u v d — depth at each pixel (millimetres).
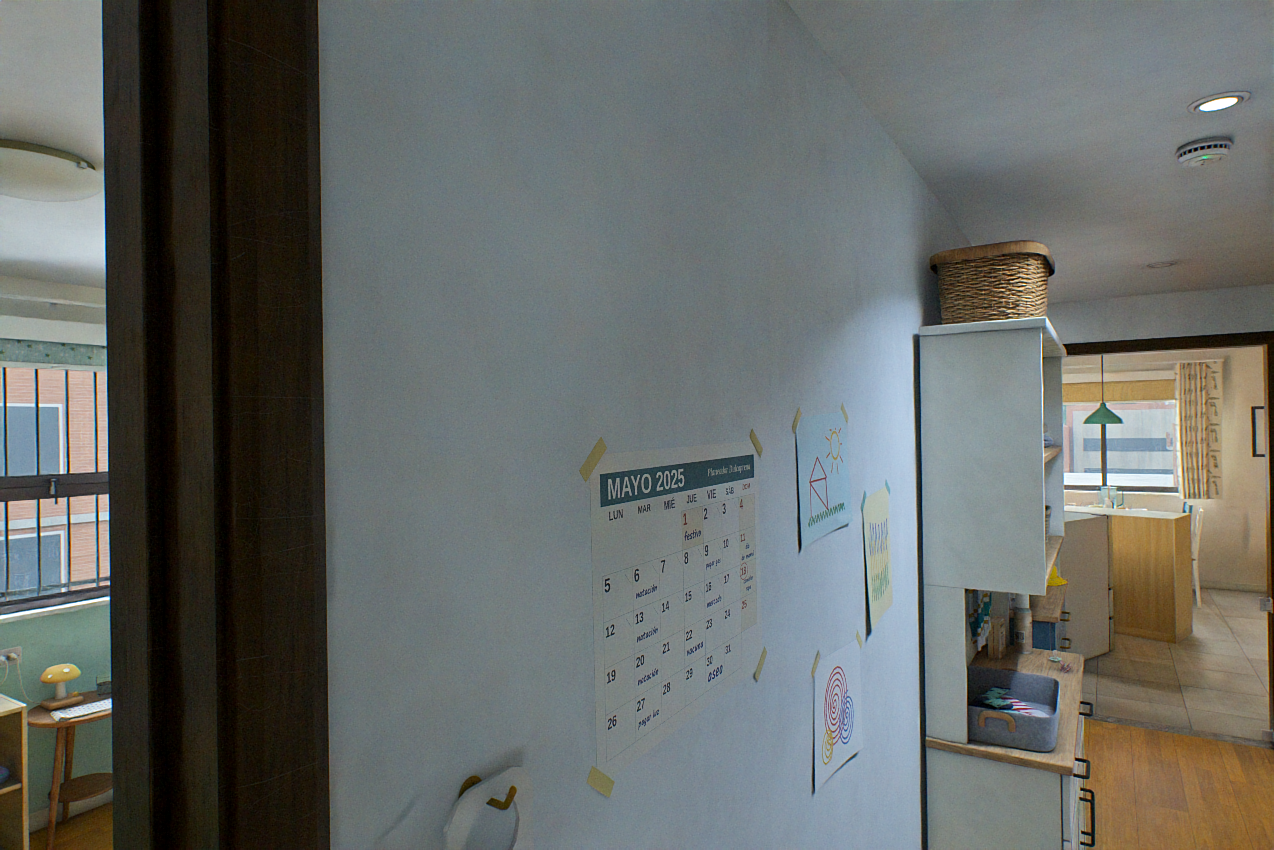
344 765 500
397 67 546
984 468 1909
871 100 1603
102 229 2511
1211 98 1607
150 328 450
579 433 728
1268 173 2122
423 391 562
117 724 488
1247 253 3145
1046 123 1742
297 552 457
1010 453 1877
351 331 509
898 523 1826
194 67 434
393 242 540
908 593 1906
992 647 2636
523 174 663
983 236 2789
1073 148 1904
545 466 683
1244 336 3910
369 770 517
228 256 428
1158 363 7655
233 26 431
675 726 877
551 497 690
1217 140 1836
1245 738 4012
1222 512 7518
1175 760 3765
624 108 805
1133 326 4178
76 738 3403
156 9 457
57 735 3083
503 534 634
